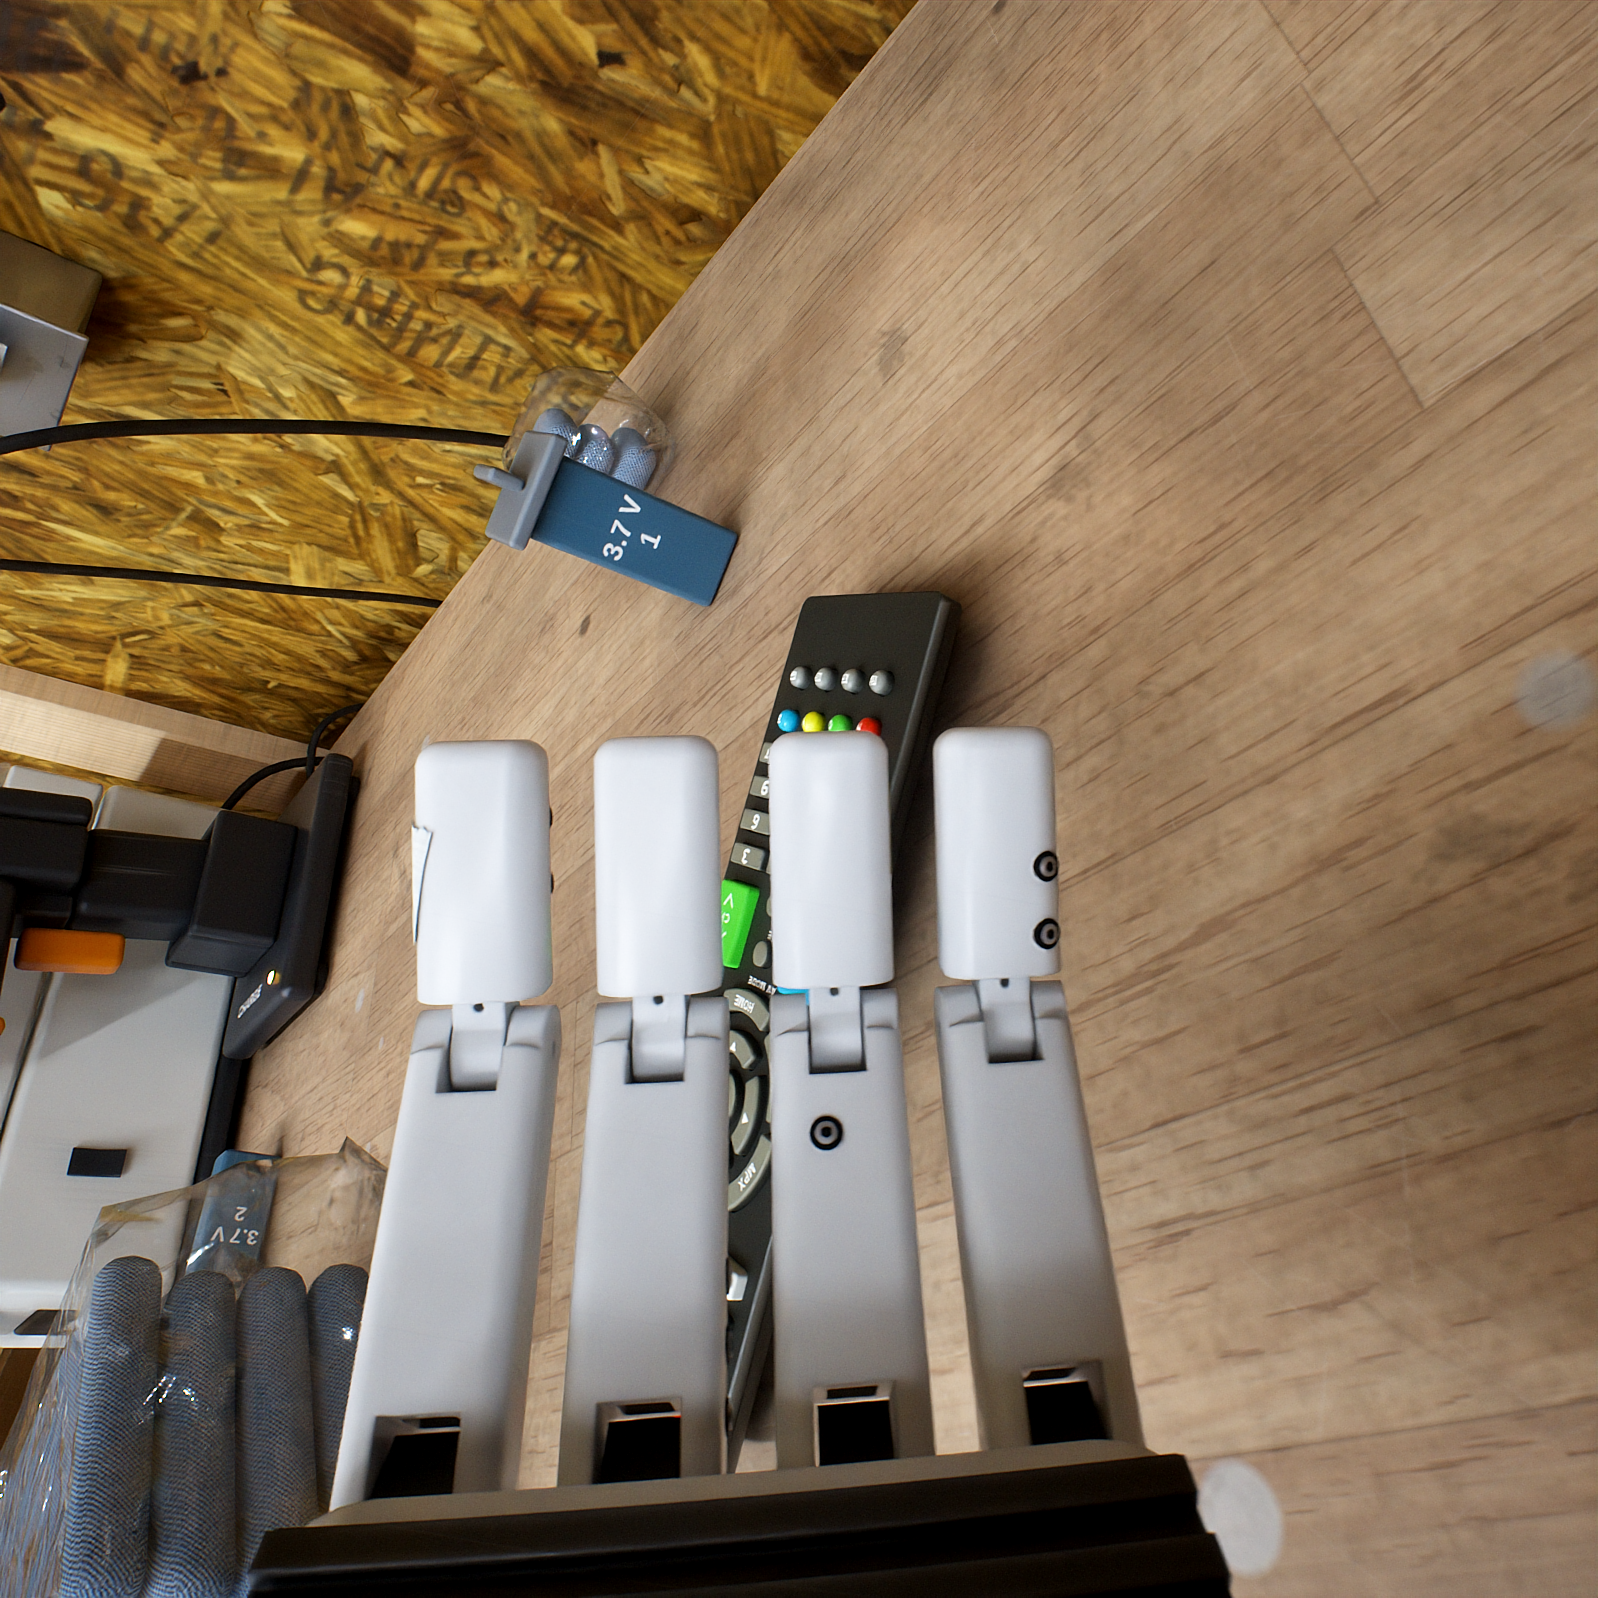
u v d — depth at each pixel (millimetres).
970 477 257
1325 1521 133
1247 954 166
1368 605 169
